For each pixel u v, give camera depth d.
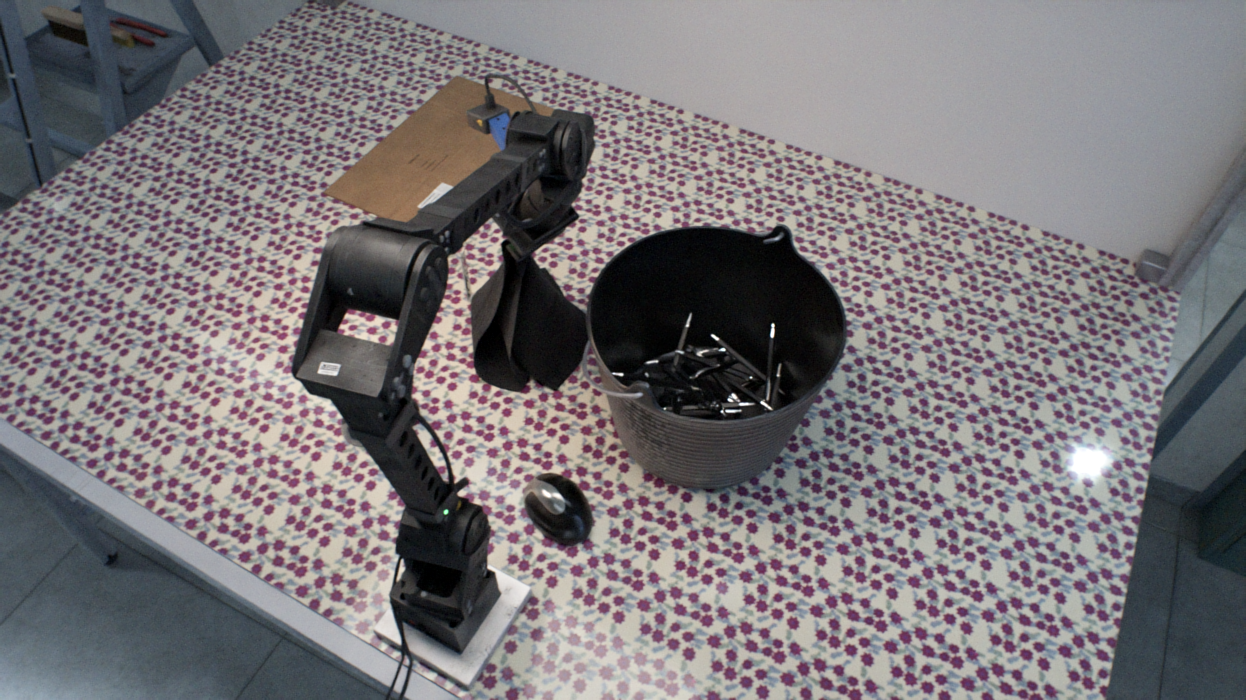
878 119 1.575
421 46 1.910
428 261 0.681
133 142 1.698
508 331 1.309
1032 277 1.491
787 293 1.245
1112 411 1.317
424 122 1.734
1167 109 1.317
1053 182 1.492
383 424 0.727
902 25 1.432
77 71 2.154
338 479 1.232
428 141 1.697
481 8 1.848
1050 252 1.530
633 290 1.250
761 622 1.108
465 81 1.822
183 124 1.734
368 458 1.254
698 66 1.685
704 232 1.238
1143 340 1.406
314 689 1.907
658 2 1.629
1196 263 1.421
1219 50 1.225
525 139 0.986
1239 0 1.171
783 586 1.139
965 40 1.398
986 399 1.329
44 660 1.935
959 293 1.466
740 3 1.548
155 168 1.649
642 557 1.163
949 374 1.359
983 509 1.211
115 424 1.285
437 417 1.299
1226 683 1.926
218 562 1.154
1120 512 1.209
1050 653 1.084
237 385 1.332
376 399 0.664
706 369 1.261
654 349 1.353
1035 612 1.118
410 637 1.074
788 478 1.240
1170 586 2.072
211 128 1.726
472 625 1.056
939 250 1.529
